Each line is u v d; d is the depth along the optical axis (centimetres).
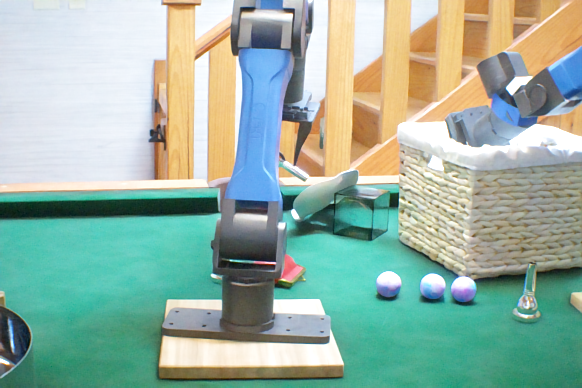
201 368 86.4
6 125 340.9
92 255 128.0
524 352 94.5
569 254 124.4
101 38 341.1
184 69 252.7
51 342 94.3
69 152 349.5
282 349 91.2
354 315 106.3
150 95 351.3
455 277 121.9
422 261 129.5
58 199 147.8
